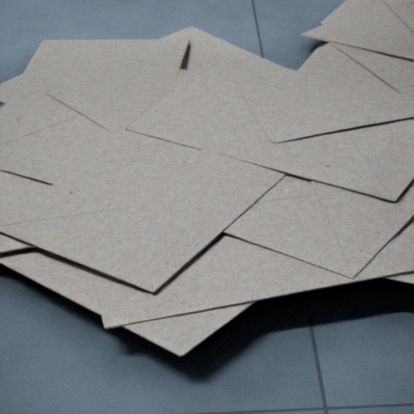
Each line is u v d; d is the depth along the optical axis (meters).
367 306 0.602
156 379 0.561
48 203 0.650
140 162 0.678
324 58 0.795
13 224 0.635
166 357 0.574
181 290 0.583
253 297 0.574
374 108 0.708
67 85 0.789
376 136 0.685
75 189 0.660
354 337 0.583
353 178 0.649
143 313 0.570
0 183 0.677
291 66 0.822
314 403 0.545
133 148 0.695
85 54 0.837
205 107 0.728
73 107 0.759
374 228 0.613
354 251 0.598
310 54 0.836
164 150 0.691
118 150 0.693
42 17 0.898
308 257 0.597
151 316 0.567
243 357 0.572
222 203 0.639
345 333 0.585
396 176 0.648
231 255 0.606
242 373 0.563
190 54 0.840
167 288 0.585
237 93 0.740
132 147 0.696
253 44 0.852
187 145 0.691
